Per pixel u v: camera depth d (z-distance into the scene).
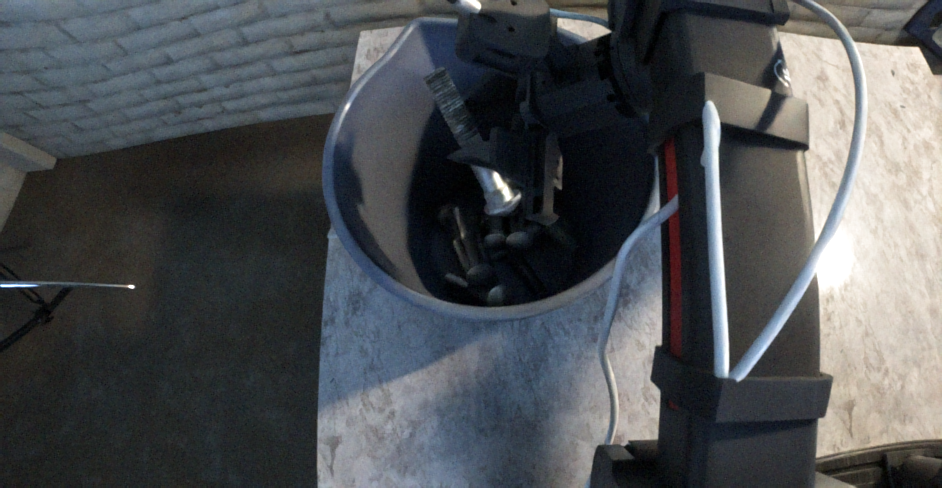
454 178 0.681
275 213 1.573
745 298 0.148
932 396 0.564
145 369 1.394
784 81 0.166
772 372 0.142
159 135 1.678
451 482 0.576
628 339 0.630
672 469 0.154
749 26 0.172
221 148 1.684
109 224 1.603
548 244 0.675
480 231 0.652
